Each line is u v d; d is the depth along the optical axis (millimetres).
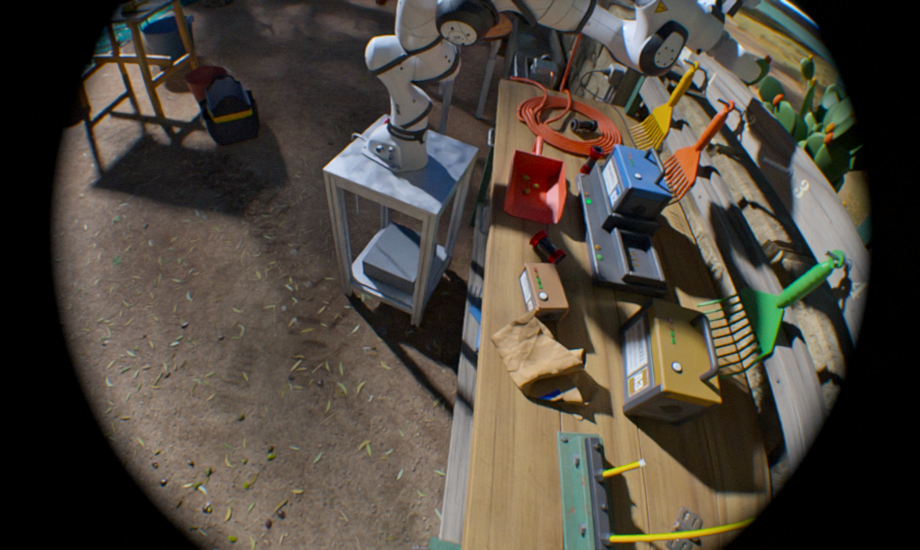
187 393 1253
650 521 521
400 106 1000
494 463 557
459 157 1242
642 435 619
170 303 1472
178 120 2307
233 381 1321
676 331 622
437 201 1079
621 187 889
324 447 1237
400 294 1539
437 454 1286
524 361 657
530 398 638
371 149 1160
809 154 1453
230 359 1374
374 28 3848
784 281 710
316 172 2173
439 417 1377
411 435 1316
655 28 639
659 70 677
